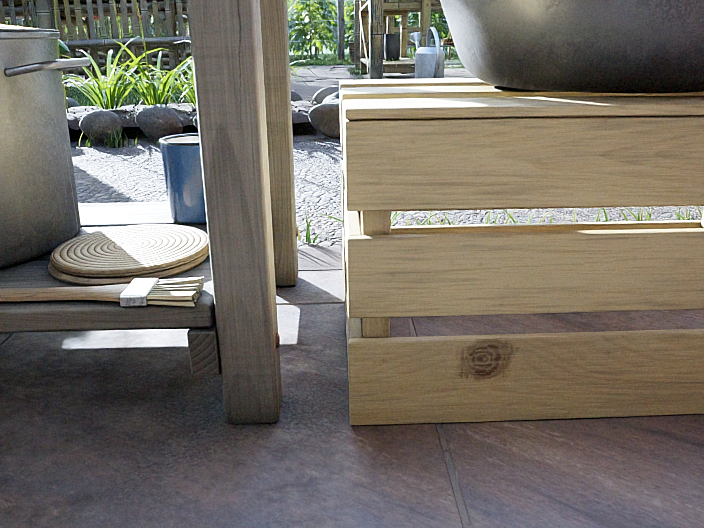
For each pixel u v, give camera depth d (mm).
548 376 519
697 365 520
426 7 4229
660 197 471
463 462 484
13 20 4779
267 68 739
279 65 738
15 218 581
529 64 508
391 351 508
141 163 1702
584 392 525
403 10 5505
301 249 980
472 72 591
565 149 457
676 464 475
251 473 475
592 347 511
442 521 424
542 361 515
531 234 480
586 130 453
